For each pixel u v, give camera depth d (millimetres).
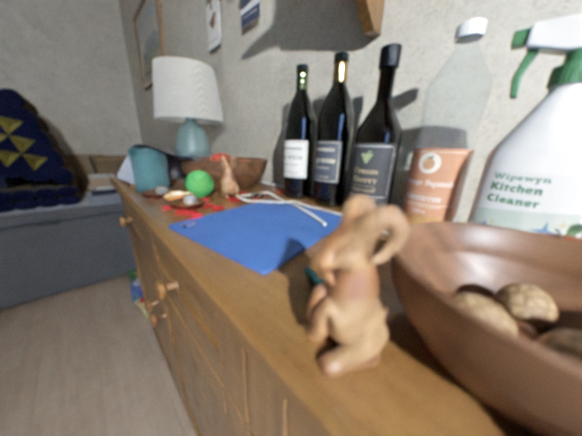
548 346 109
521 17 298
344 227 111
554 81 205
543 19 285
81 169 1959
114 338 1049
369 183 381
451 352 98
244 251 255
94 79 1876
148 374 890
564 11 271
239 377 241
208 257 248
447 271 193
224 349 260
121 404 782
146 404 785
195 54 1016
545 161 210
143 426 722
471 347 88
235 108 862
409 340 147
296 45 588
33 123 1097
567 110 199
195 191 502
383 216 96
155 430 713
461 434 97
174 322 520
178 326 462
